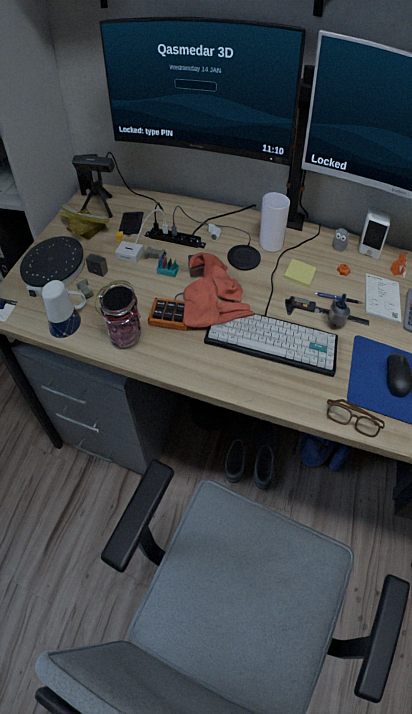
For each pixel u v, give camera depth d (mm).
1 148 1303
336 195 1104
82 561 1313
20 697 1027
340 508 1407
